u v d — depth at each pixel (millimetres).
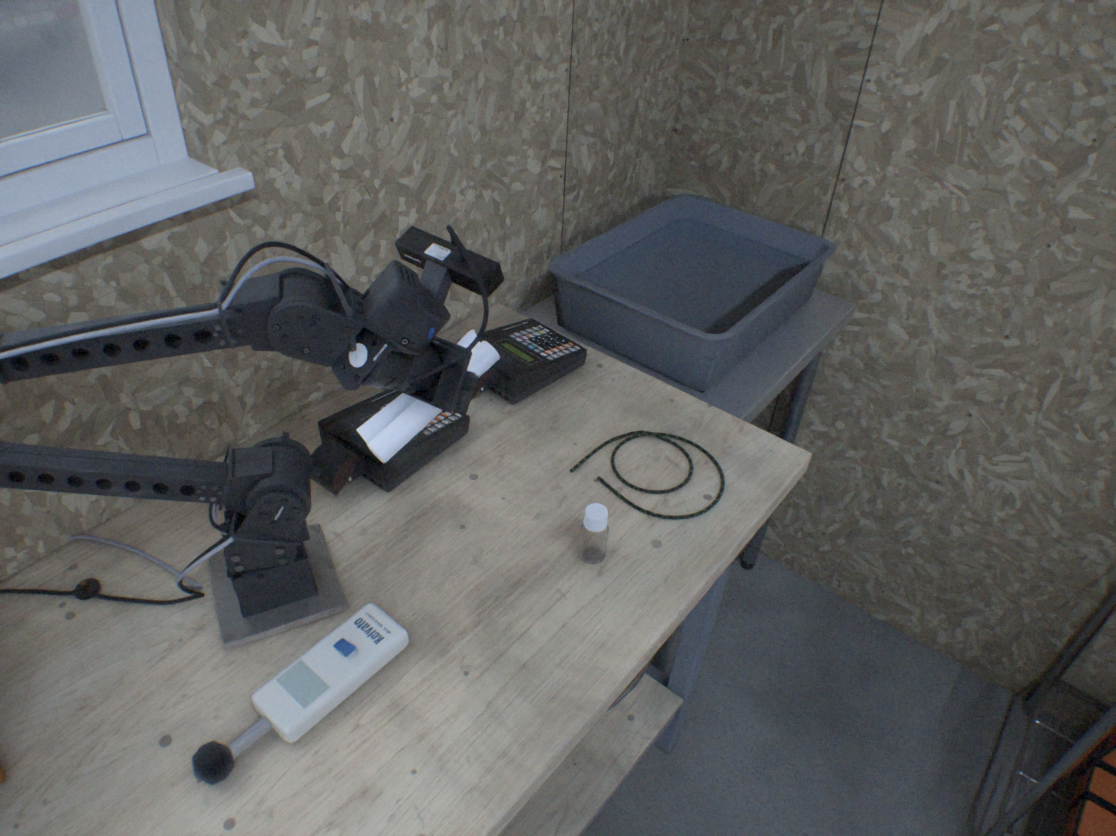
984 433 1559
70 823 669
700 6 1522
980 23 1217
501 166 1302
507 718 785
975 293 1439
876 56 1352
